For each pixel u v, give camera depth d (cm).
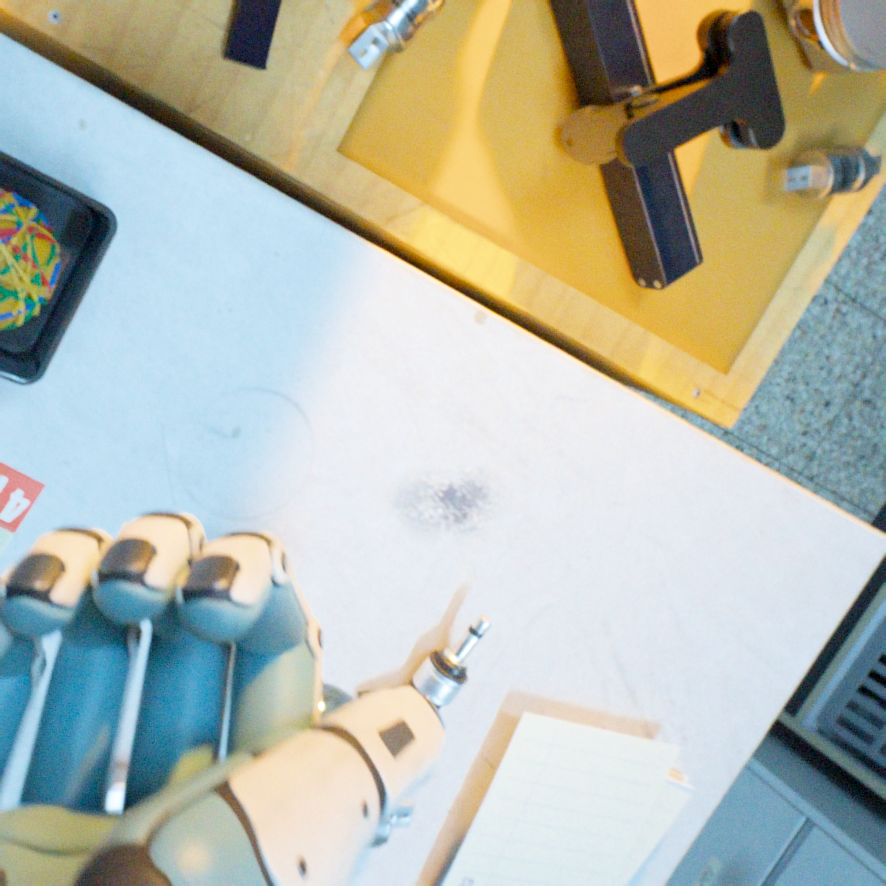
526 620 44.6
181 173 34.8
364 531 41.1
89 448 36.9
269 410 38.3
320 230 36.7
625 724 48.1
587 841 47.6
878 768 167.3
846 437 168.3
